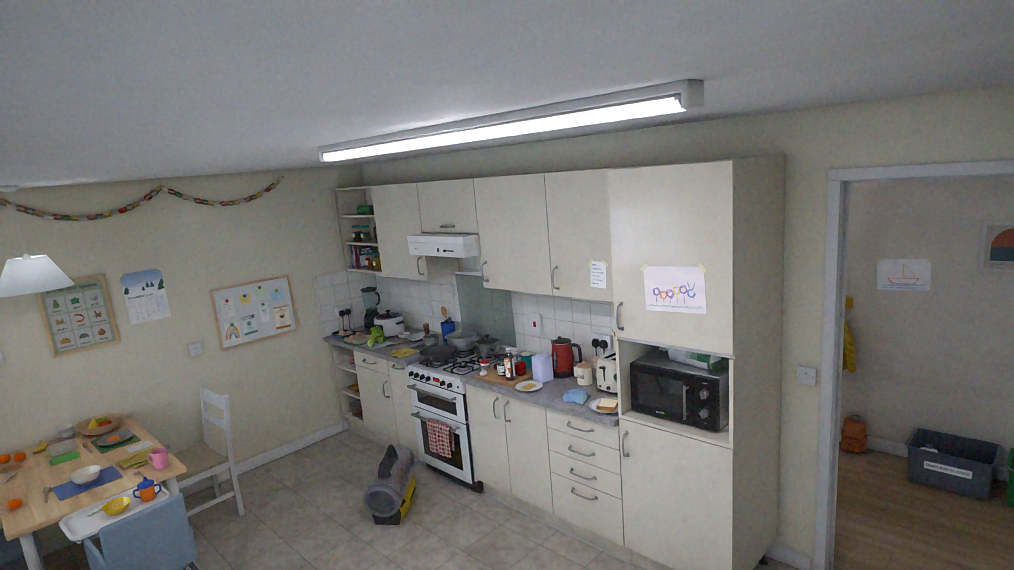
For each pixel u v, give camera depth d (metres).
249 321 4.615
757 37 0.766
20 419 3.655
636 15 0.587
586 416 3.102
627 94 1.244
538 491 3.567
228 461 3.976
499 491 3.950
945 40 0.935
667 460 2.840
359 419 5.126
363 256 5.100
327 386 5.171
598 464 3.167
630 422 2.950
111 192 3.888
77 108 0.836
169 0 0.414
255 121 1.202
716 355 2.559
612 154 3.356
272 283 4.721
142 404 4.139
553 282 3.388
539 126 1.437
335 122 1.371
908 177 2.390
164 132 1.247
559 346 3.617
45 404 3.739
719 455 2.632
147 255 4.074
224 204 4.405
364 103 1.077
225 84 0.758
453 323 4.592
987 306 3.557
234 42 0.549
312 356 5.041
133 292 4.033
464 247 3.743
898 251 3.825
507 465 3.725
